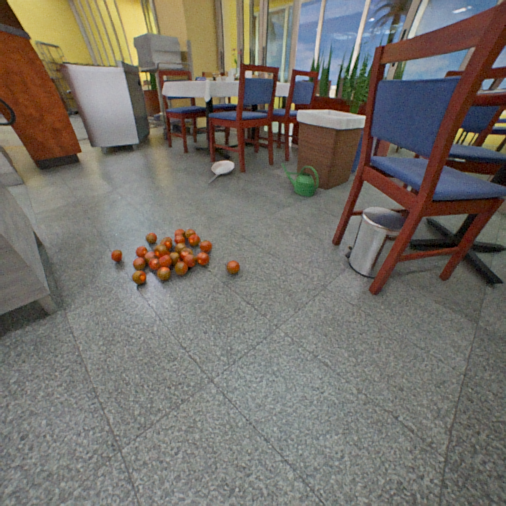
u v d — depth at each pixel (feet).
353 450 1.833
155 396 2.154
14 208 3.217
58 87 20.590
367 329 2.844
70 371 2.272
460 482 1.706
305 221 4.844
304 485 1.653
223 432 1.941
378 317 2.989
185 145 8.567
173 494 1.594
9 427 1.897
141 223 4.651
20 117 6.696
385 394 2.207
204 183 6.300
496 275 3.517
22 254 2.320
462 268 3.828
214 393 2.220
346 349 2.630
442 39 1.843
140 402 2.096
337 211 5.258
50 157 7.551
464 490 1.679
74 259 3.723
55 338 2.561
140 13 22.237
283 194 5.845
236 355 2.560
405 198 2.677
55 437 1.837
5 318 2.748
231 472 1.707
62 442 1.812
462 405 2.110
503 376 2.348
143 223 4.651
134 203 5.361
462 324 2.881
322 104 8.539
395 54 2.257
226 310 3.044
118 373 2.302
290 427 1.988
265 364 2.486
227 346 2.643
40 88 6.698
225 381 2.323
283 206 5.331
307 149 5.957
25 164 8.032
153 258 3.512
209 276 3.520
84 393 2.113
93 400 2.070
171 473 1.685
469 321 2.920
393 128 2.565
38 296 2.515
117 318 2.853
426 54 1.957
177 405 2.104
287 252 4.020
